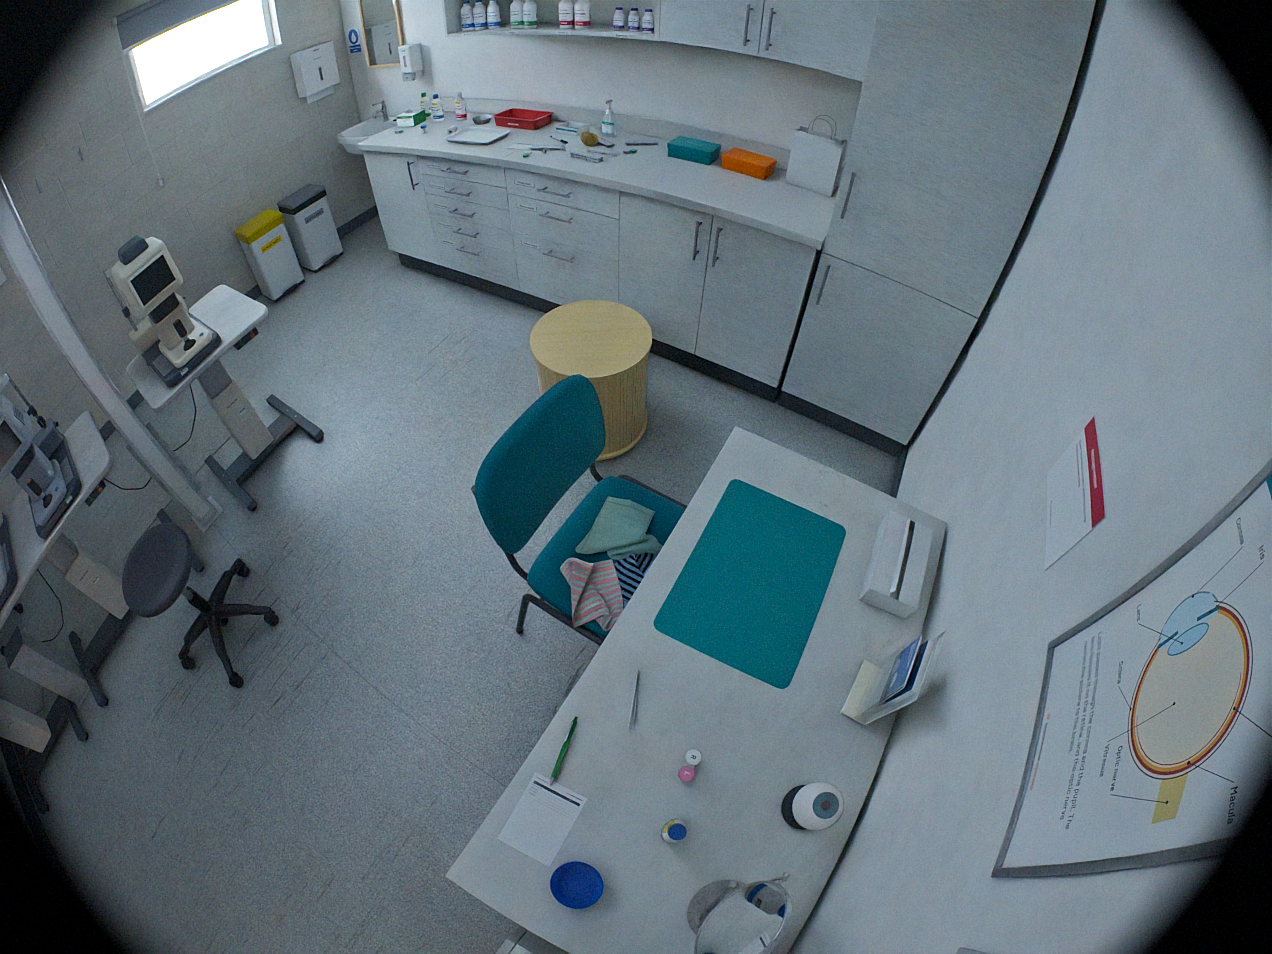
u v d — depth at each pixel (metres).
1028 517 0.754
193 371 1.454
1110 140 0.656
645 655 0.985
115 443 2.172
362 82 2.708
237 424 1.907
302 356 2.575
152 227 1.995
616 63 2.022
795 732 0.890
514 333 2.667
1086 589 0.492
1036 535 0.698
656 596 1.062
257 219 2.580
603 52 2.001
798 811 0.721
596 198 2.002
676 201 1.817
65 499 1.053
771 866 0.734
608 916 0.680
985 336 1.472
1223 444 0.291
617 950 0.638
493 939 1.096
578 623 1.311
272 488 2.042
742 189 1.867
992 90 0.991
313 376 2.475
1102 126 0.697
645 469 2.160
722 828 0.783
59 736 1.126
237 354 2.606
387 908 1.113
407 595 1.789
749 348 2.178
